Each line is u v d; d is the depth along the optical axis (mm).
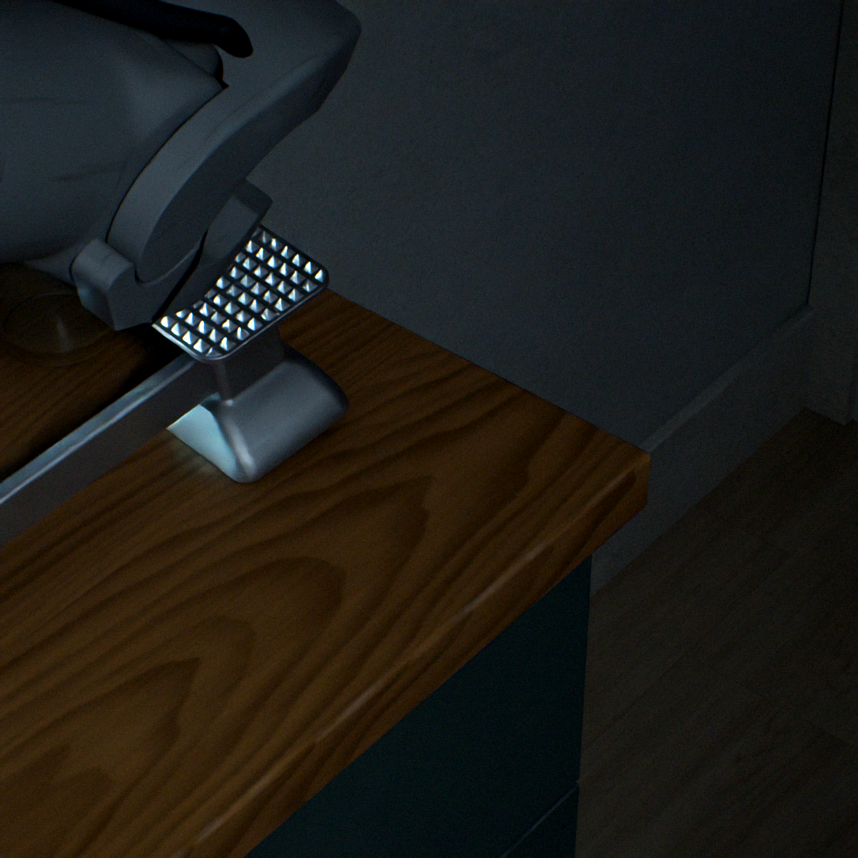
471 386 1087
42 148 576
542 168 1913
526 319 1992
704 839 2060
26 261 636
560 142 1917
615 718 2162
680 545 2326
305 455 1052
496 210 1886
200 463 1048
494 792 1117
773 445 2435
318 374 1051
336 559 1005
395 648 968
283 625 976
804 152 2264
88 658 962
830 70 2235
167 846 892
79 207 609
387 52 1688
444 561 1004
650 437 2254
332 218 1720
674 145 2064
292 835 986
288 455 1043
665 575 2296
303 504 1029
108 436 1000
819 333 2414
